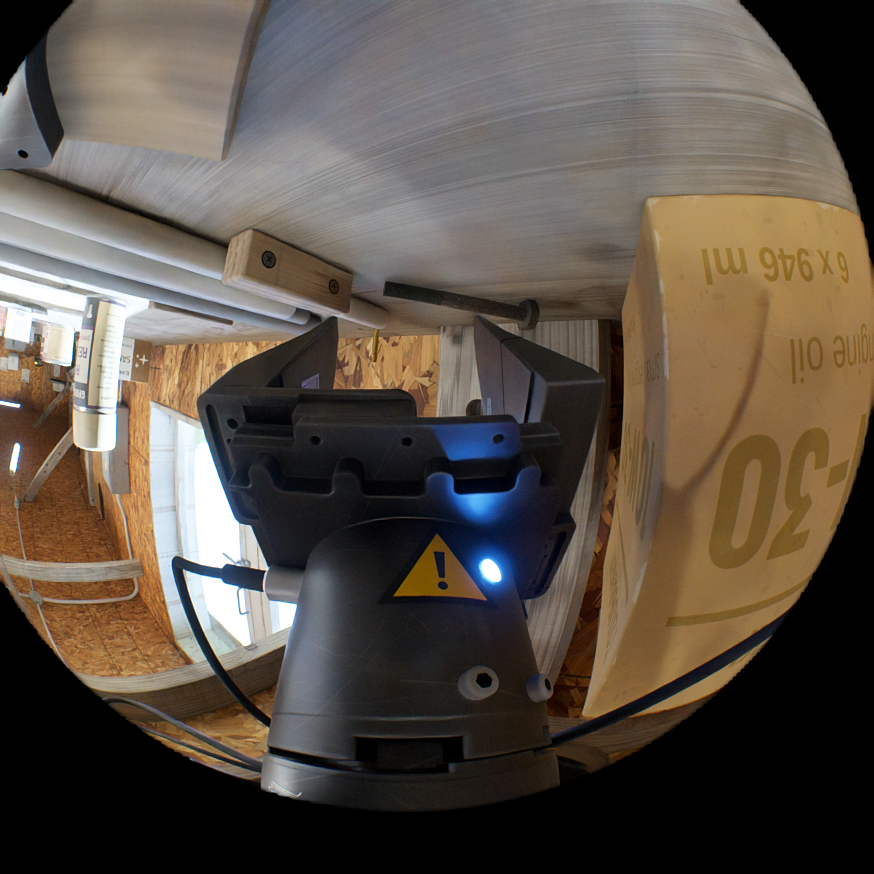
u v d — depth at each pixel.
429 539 0.064
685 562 0.078
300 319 0.329
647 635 0.075
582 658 0.282
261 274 0.172
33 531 1.135
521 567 0.078
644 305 0.146
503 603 0.053
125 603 1.095
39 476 1.633
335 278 0.223
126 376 0.901
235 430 0.083
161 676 0.210
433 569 0.056
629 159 0.091
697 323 0.094
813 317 0.062
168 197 0.130
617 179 0.104
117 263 0.152
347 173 0.121
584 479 0.303
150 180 0.114
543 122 0.085
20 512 1.207
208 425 0.083
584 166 0.101
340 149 0.106
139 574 1.119
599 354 0.318
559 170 0.107
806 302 0.064
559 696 0.273
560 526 0.095
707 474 0.082
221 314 0.287
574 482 0.097
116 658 0.622
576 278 0.213
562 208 0.132
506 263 0.202
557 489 0.069
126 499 1.322
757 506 0.066
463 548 0.064
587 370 0.092
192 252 0.167
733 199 0.086
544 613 0.286
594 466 0.300
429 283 0.253
